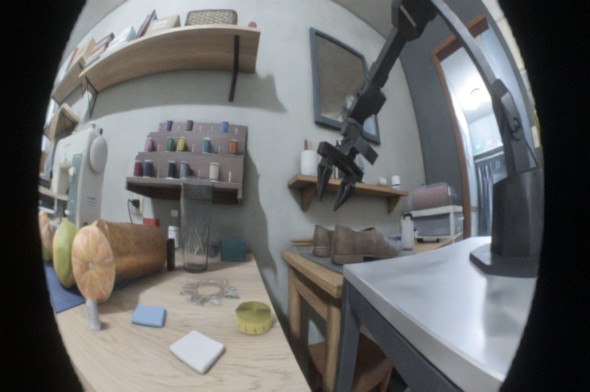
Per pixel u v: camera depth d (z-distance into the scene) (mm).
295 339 565
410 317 79
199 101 606
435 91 933
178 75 574
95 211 199
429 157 1092
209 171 467
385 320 114
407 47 1153
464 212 719
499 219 64
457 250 188
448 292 83
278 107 727
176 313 141
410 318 78
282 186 696
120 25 361
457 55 859
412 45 1078
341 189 444
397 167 985
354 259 361
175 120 563
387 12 956
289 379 89
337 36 947
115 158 427
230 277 315
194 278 269
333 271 345
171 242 280
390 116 1029
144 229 199
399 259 241
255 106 691
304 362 643
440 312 66
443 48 710
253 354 113
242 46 550
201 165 459
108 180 403
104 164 223
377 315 129
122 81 429
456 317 50
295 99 762
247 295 239
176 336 104
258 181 665
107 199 396
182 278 252
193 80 601
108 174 404
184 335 111
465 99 1353
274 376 92
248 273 359
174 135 479
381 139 950
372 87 327
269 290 634
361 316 167
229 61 613
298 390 79
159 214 511
